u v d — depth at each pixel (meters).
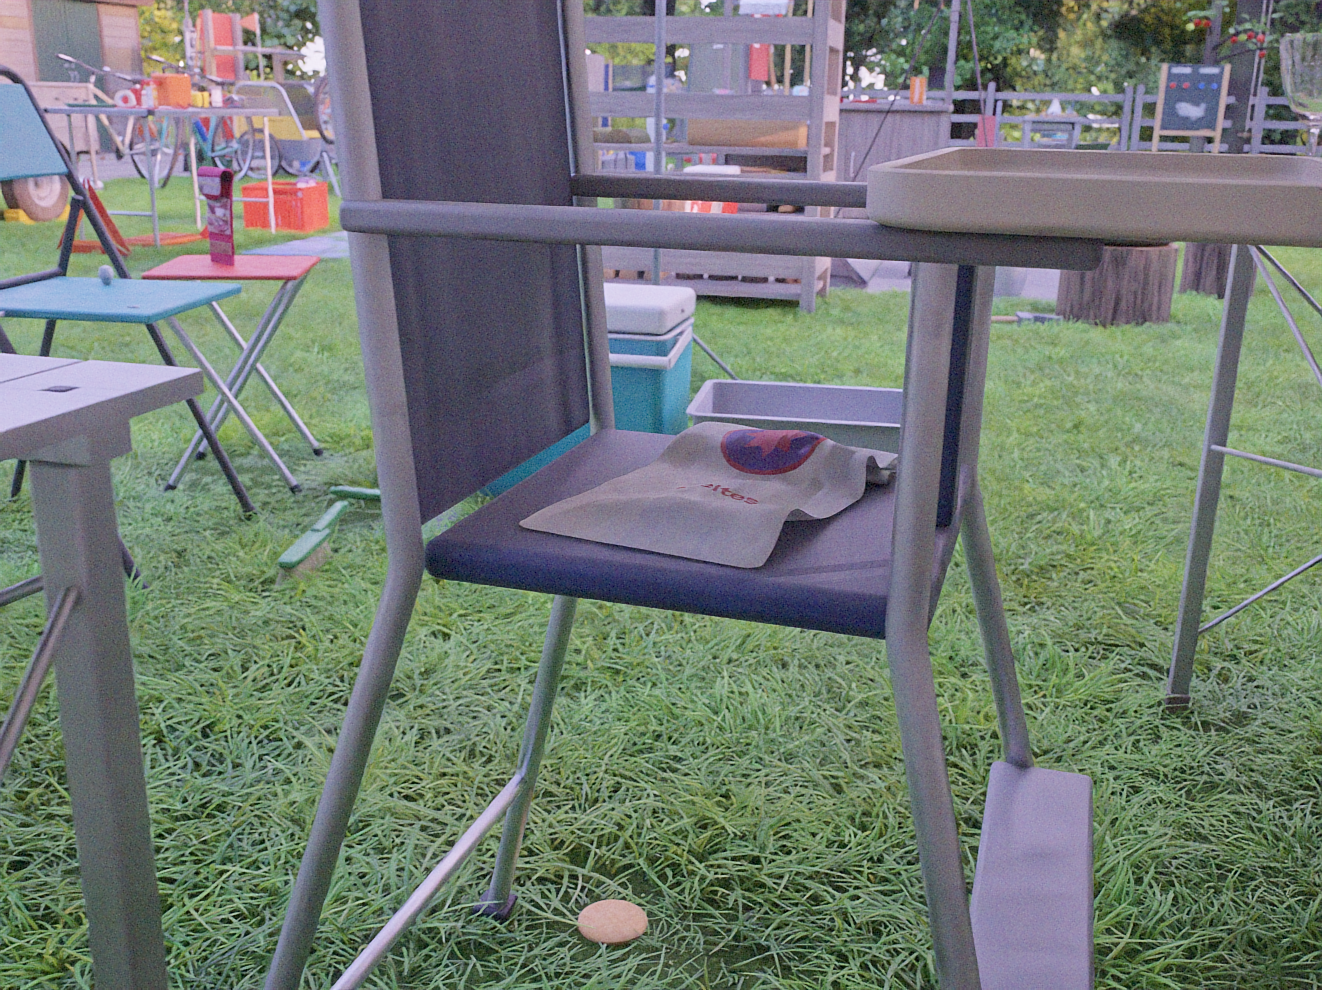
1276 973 1.185
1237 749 1.618
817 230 0.570
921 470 0.590
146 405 0.486
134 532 2.298
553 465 0.860
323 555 2.170
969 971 0.626
